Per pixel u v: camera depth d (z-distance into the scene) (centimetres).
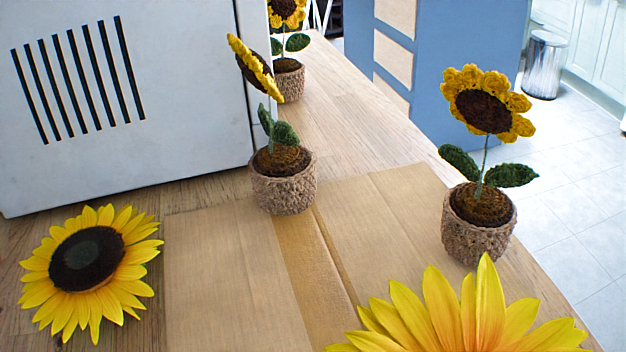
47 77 32.0
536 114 237.5
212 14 33.8
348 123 53.5
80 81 33.5
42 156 36.4
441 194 40.2
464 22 159.0
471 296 25.2
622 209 161.1
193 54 35.5
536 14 280.3
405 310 24.6
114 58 33.4
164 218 39.5
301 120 54.8
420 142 49.0
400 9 165.3
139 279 31.9
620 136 214.2
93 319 26.9
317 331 28.7
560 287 131.9
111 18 31.1
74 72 32.8
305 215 38.9
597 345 24.8
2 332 28.2
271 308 30.6
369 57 215.0
